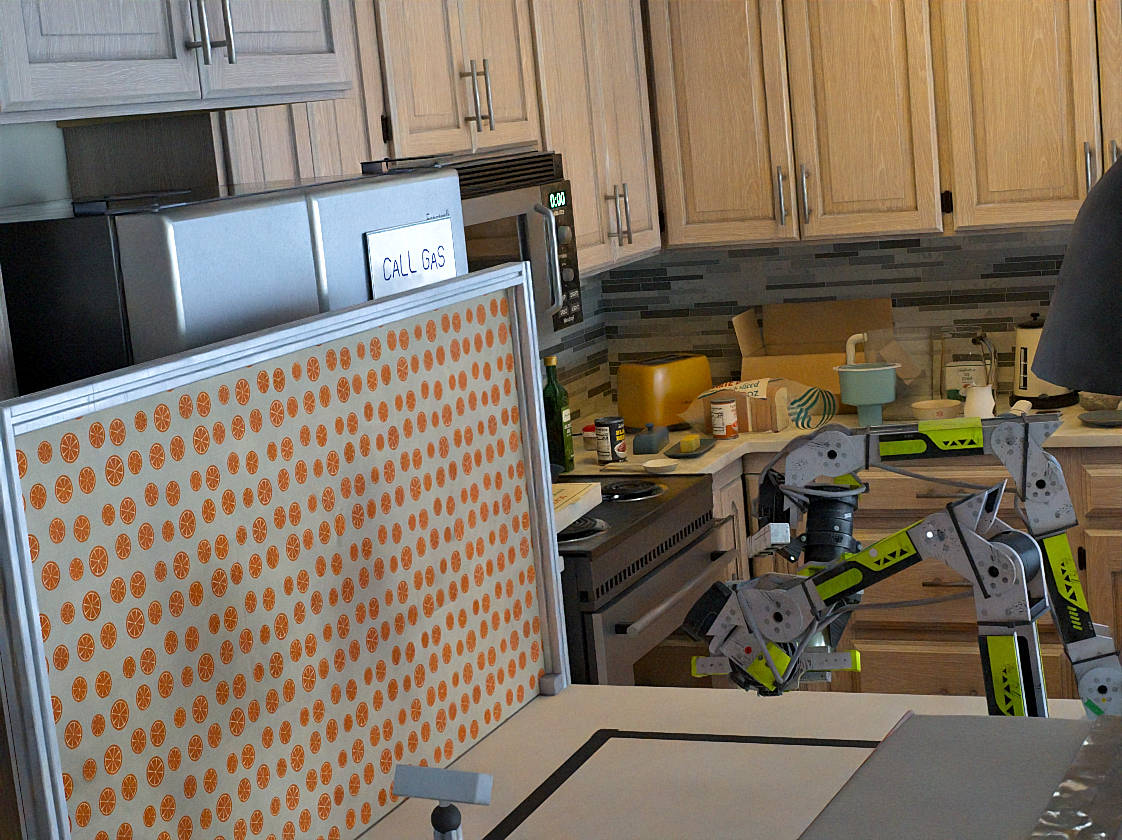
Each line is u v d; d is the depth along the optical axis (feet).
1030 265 17.498
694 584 14.273
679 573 14.515
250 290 8.590
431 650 8.932
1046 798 4.122
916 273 17.921
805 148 16.994
